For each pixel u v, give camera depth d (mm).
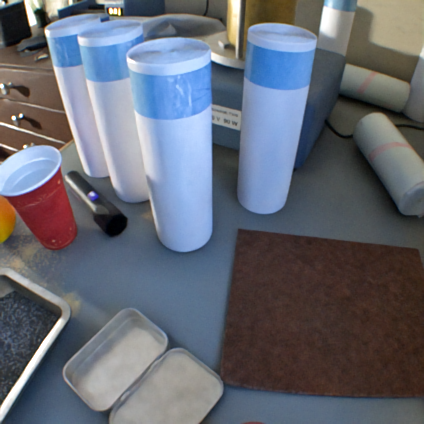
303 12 738
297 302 344
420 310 340
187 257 379
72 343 305
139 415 264
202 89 245
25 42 721
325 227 418
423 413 272
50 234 347
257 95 306
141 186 411
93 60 279
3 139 857
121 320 318
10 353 284
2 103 726
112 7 645
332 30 603
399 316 335
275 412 276
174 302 342
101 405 270
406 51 695
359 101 655
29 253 370
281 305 341
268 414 275
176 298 345
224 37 480
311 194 456
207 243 393
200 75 234
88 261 369
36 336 299
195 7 840
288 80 287
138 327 321
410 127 601
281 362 302
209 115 274
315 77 438
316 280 362
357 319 332
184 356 301
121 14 652
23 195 287
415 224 431
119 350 305
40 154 334
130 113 331
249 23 400
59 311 311
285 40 264
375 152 457
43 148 330
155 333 319
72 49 312
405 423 267
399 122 613
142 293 347
